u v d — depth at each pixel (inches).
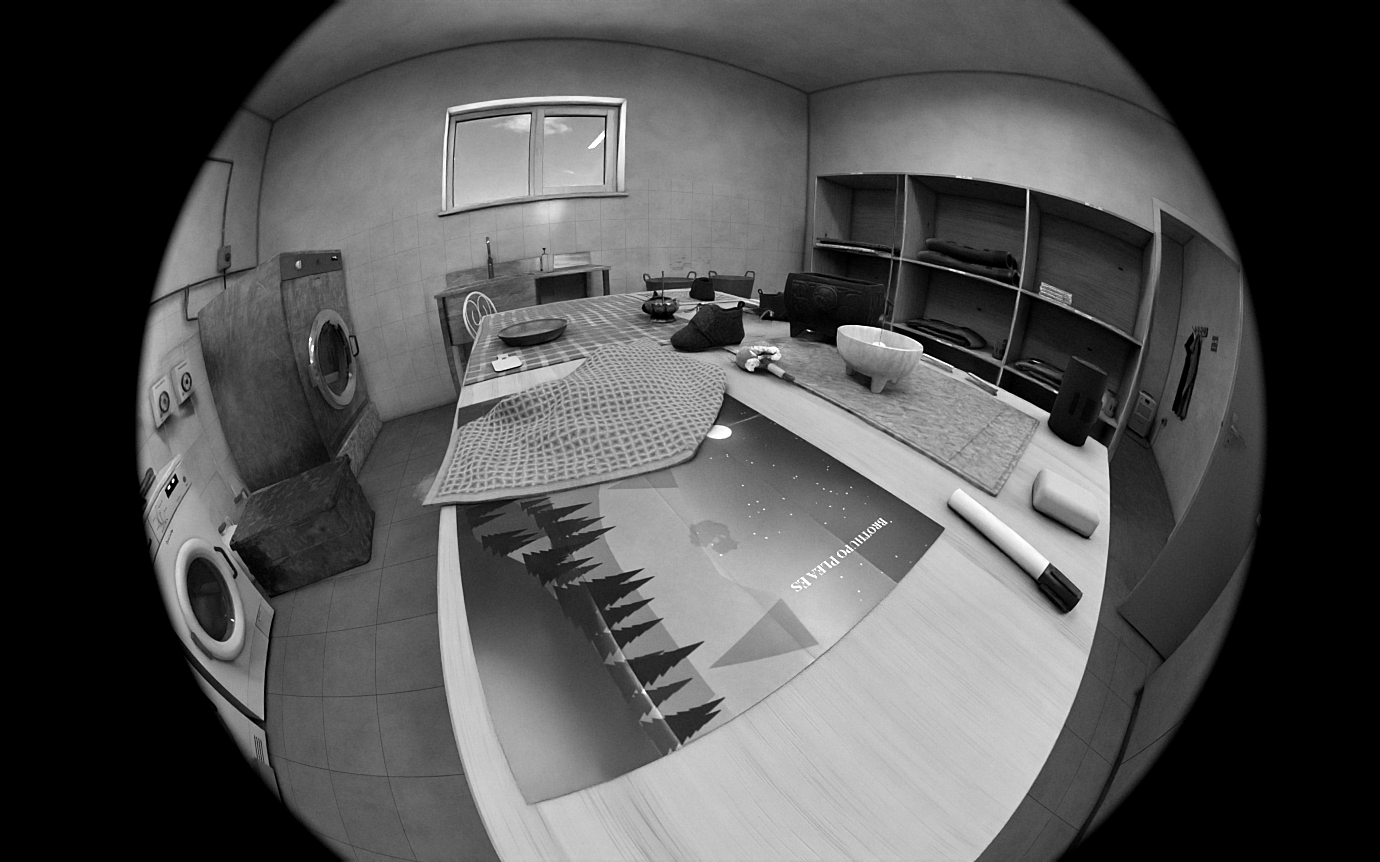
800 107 100.48
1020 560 6.58
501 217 77.26
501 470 10.16
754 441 12.53
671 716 4.62
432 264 72.41
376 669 23.99
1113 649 18.82
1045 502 8.06
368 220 54.34
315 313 42.09
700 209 106.27
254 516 22.88
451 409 88.79
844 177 88.78
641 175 91.20
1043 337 64.09
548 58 55.55
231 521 20.55
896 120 75.75
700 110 86.90
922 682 4.72
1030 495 9.27
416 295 73.47
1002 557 7.12
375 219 55.63
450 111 52.86
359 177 45.55
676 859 2.22
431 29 23.37
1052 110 28.82
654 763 3.83
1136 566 29.21
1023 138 43.49
